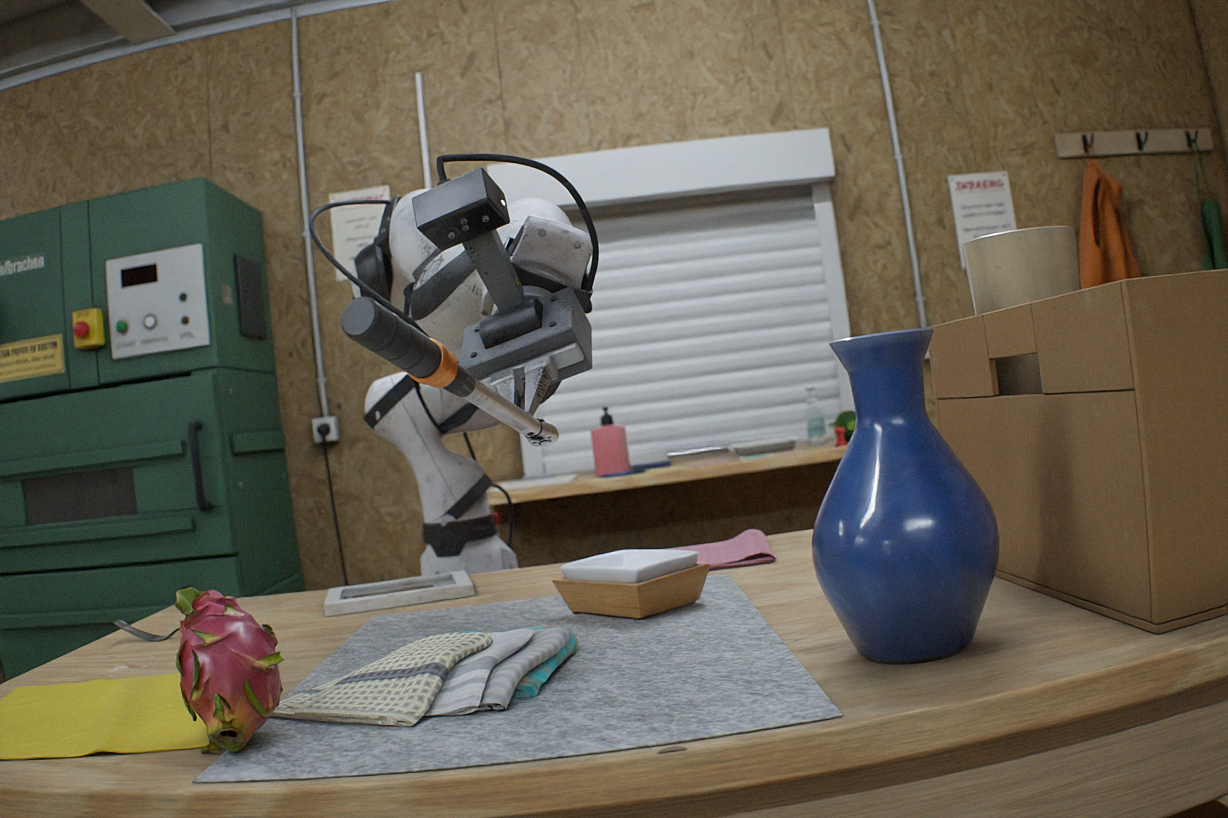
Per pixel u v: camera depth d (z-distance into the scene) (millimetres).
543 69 3071
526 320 840
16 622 2359
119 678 857
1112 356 637
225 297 2558
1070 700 562
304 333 3026
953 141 3113
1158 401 608
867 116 3104
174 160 3022
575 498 3045
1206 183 3093
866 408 679
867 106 3105
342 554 2947
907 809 617
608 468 2675
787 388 3013
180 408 2404
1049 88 3131
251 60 3038
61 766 584
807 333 3024
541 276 891
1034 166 3122
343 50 3050
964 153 3114
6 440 2383
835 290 3001
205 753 616
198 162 3025
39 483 2643
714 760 554
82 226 2445
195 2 2974
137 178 3016
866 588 641
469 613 1047
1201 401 611
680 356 3012
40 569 2379
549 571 1286
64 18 2956
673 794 553
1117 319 625
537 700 686
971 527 635
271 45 3042
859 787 616
